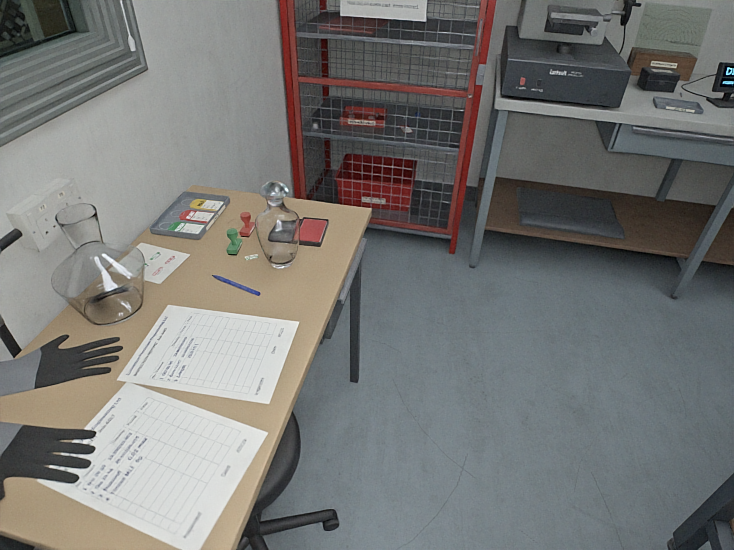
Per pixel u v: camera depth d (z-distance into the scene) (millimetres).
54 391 855
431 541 1369
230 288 1087
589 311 2142
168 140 1352
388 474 1529
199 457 763
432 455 1583
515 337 2010
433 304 2161
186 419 817
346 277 1178
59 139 977
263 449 778
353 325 1618
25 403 833
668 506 1452
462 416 1704
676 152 1793
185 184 1475
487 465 1558
